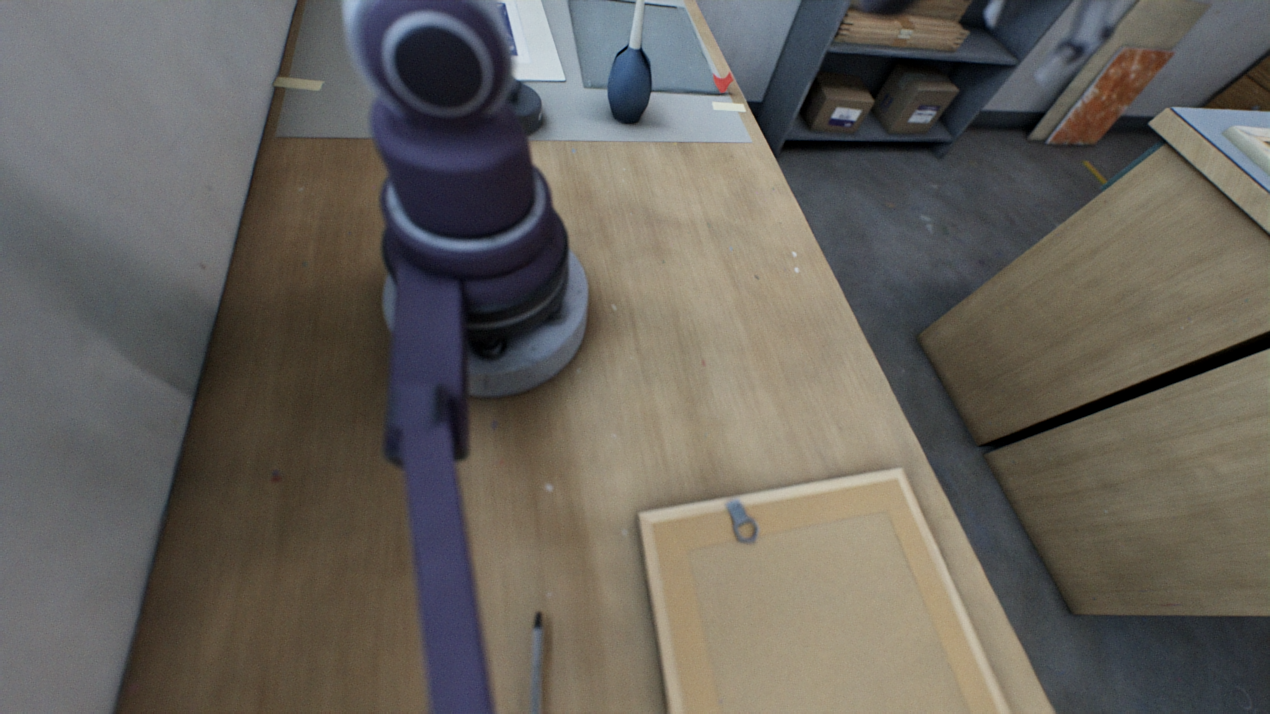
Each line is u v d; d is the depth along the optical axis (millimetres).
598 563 347
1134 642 1309
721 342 469
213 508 321
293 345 388
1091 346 1199
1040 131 2634
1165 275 1046
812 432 436
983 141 2572
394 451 242
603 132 600
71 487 257
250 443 345
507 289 315
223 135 432
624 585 343
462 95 215
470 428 380
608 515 366
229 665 282
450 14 190
